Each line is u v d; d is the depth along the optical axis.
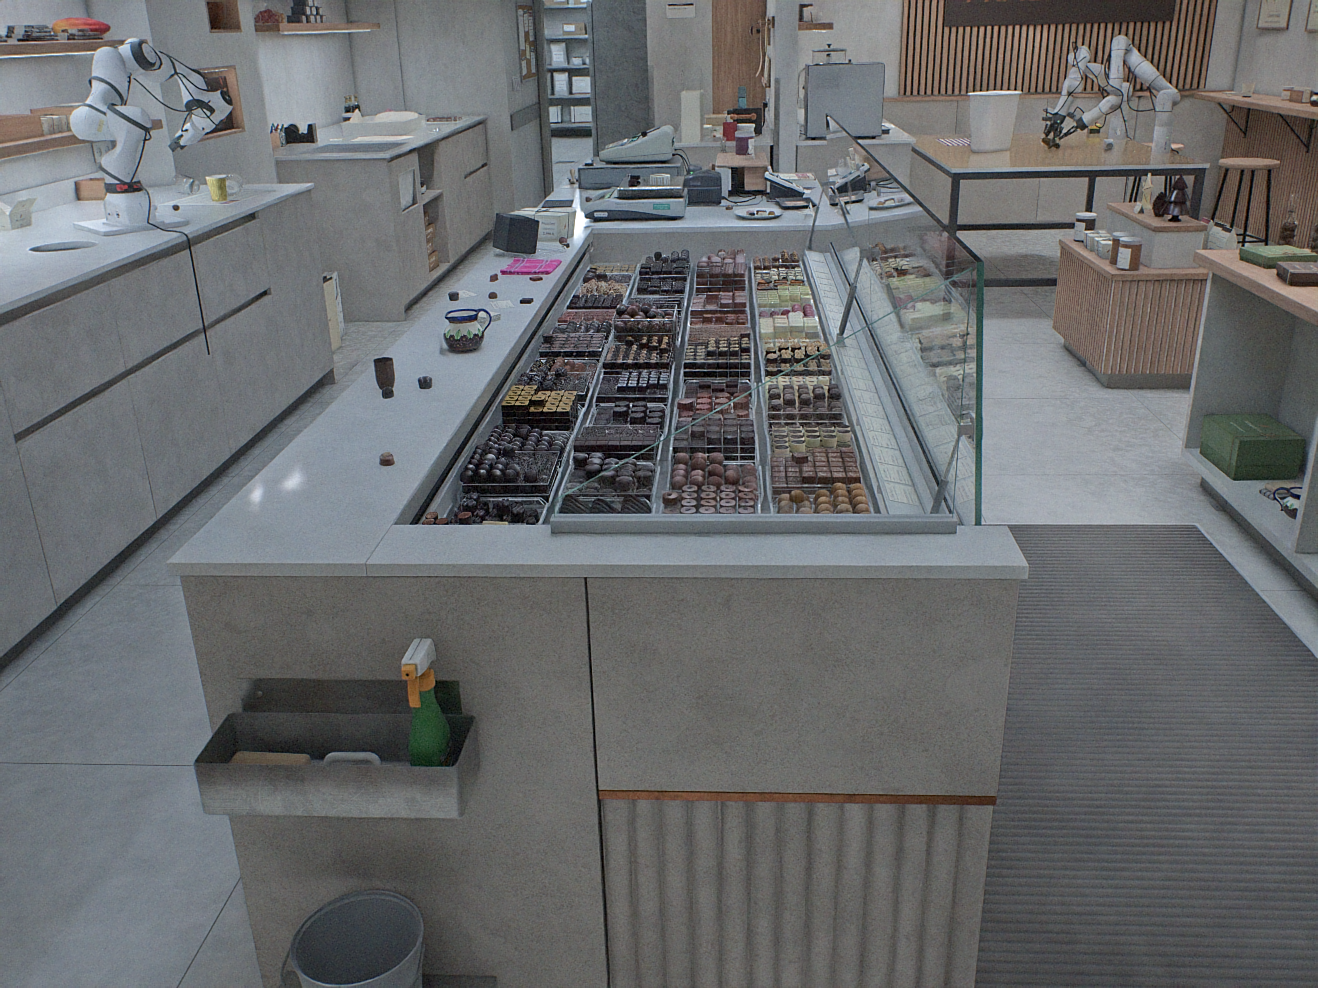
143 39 4.686
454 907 1.760
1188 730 2.644
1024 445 4.412
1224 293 3.777
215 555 1.578
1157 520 3.734
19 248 3.700
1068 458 4.272
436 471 1.905
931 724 1.585
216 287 4.167
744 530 1.599
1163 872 2.212
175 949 2.091
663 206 4.103
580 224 4.108
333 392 5.289
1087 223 5.416
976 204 8.721
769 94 7.004
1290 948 2.025
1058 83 8.366
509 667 1.591
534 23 9.817
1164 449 4.334
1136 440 4.432
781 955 1.764
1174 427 4.558
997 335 5.927
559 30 16.556
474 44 8.515
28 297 3.030
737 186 4.873
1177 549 3.530
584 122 16.707
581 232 3.950
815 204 4.309
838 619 1.532
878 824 1.657
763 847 1.682
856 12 8.278
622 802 1.670
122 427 3.523
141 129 3.928
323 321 5.258
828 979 1.777
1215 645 2.993
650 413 2.444
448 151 7.579
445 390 2.269
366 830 1.714
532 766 1.652
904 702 1.575
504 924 1.766
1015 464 4.229
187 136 4.610
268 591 1.568
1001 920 2.105
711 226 4.013
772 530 1.596
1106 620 3.130
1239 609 3.169
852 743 1.605
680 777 1.644
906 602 1.517
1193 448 3.985
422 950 1.644
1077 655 2.964
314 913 1.701
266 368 4.613
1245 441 3.649
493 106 8.674
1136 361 4.947
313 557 1.564
